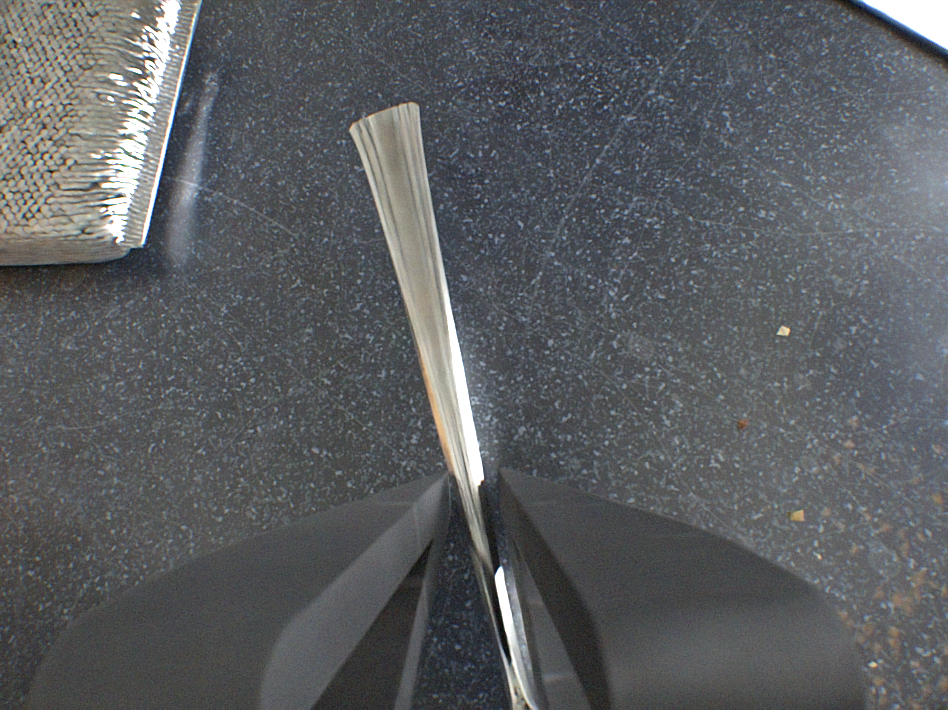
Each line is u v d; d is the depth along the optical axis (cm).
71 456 13.7
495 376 12.9
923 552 11.0
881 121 13.3
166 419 13.6
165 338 14.2
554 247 13.5
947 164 12.9
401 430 12.9
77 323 14.6
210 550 12.7
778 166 13.4
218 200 15.0
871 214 12.8
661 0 14.9
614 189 13.7
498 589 10.3
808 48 14.0
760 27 14.3
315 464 12.9
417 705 11.5
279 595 5.1
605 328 12.9
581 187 13.8
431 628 11.8
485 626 11.7
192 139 15.6
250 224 14.7
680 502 11.8
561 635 5.8
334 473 12.8
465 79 15.0
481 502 10.7
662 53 14.5
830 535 11.3
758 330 12.5
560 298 13.2
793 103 13.7
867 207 12.9
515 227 13.8
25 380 14.4
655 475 12.0
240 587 5.3
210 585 5.3
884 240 12.6
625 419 12.4
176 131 15.7
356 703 7.5
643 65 14.5
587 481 12.1
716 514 11.7
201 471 13.2
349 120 15.1
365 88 15.3
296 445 13.1
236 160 15.2
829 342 12.2
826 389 12.0
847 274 12.6
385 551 7.2
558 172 14.0
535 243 13.6
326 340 13.6
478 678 11.4
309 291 14.0
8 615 12.9
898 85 13.5
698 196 13.4
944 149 13.0
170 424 13.6
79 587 12.9
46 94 13.8
